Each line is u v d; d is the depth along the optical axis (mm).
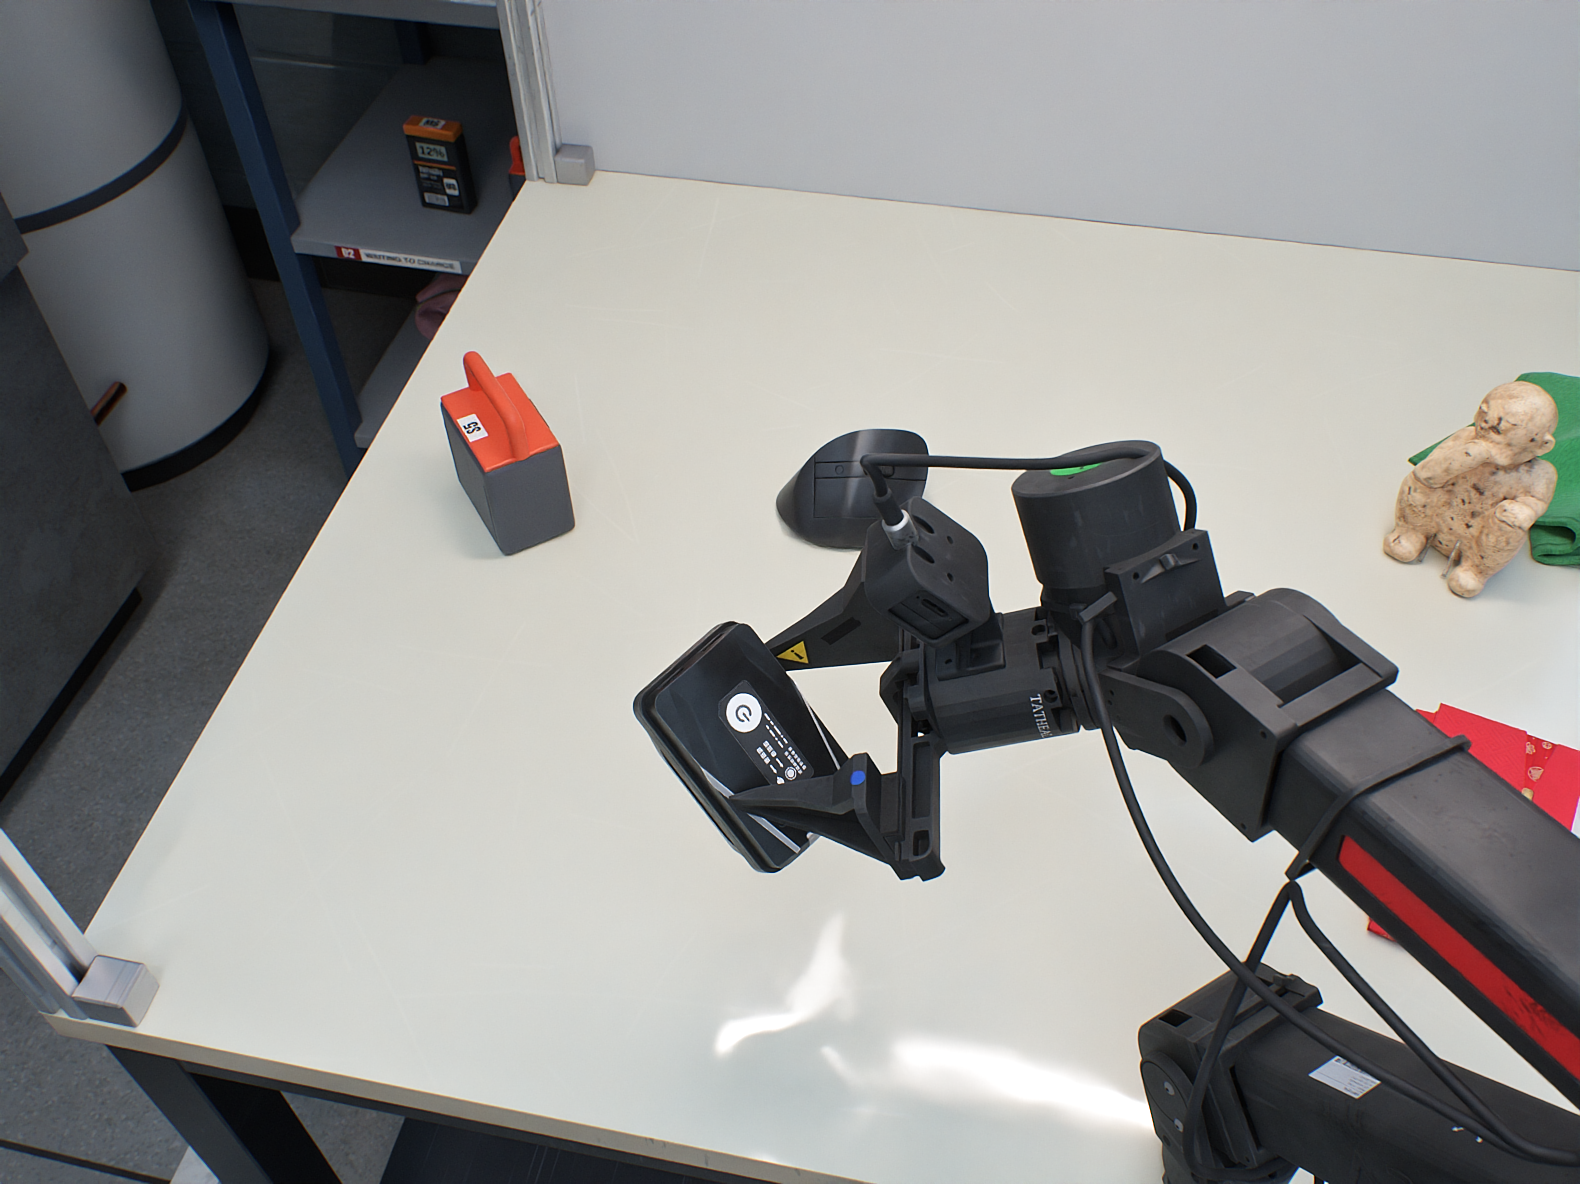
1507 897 451
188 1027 805
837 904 849
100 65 1863
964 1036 794
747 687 665
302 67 2285
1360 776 490
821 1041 793
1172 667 539
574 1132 777
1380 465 1088
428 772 916
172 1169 1572
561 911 849
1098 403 1139
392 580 1026
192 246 2108
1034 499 579
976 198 1310
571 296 1242
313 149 2398
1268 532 1043
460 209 1888
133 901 858
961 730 624
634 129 1331
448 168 1844
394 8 1551
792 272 1260
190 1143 972
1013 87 1225
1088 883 856
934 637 588
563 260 1277
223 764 923
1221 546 1035
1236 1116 633
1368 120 1183
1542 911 447
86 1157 1582
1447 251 1254
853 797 593
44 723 1951
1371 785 483
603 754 923
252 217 2536
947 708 620
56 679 1881
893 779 613
